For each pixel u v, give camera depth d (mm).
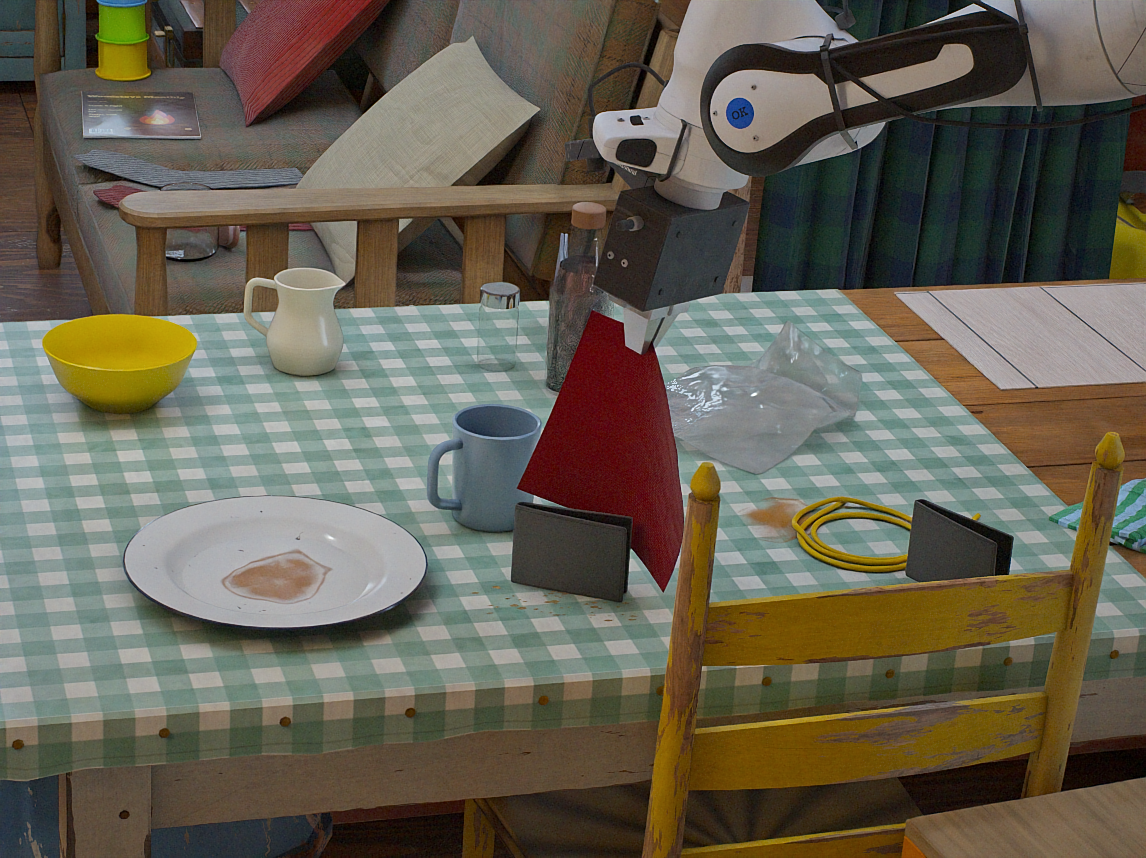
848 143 2040
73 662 2154
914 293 3100
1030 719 2273
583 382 2277
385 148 4030
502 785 2285
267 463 2540
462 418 2444
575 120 3901
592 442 2301
